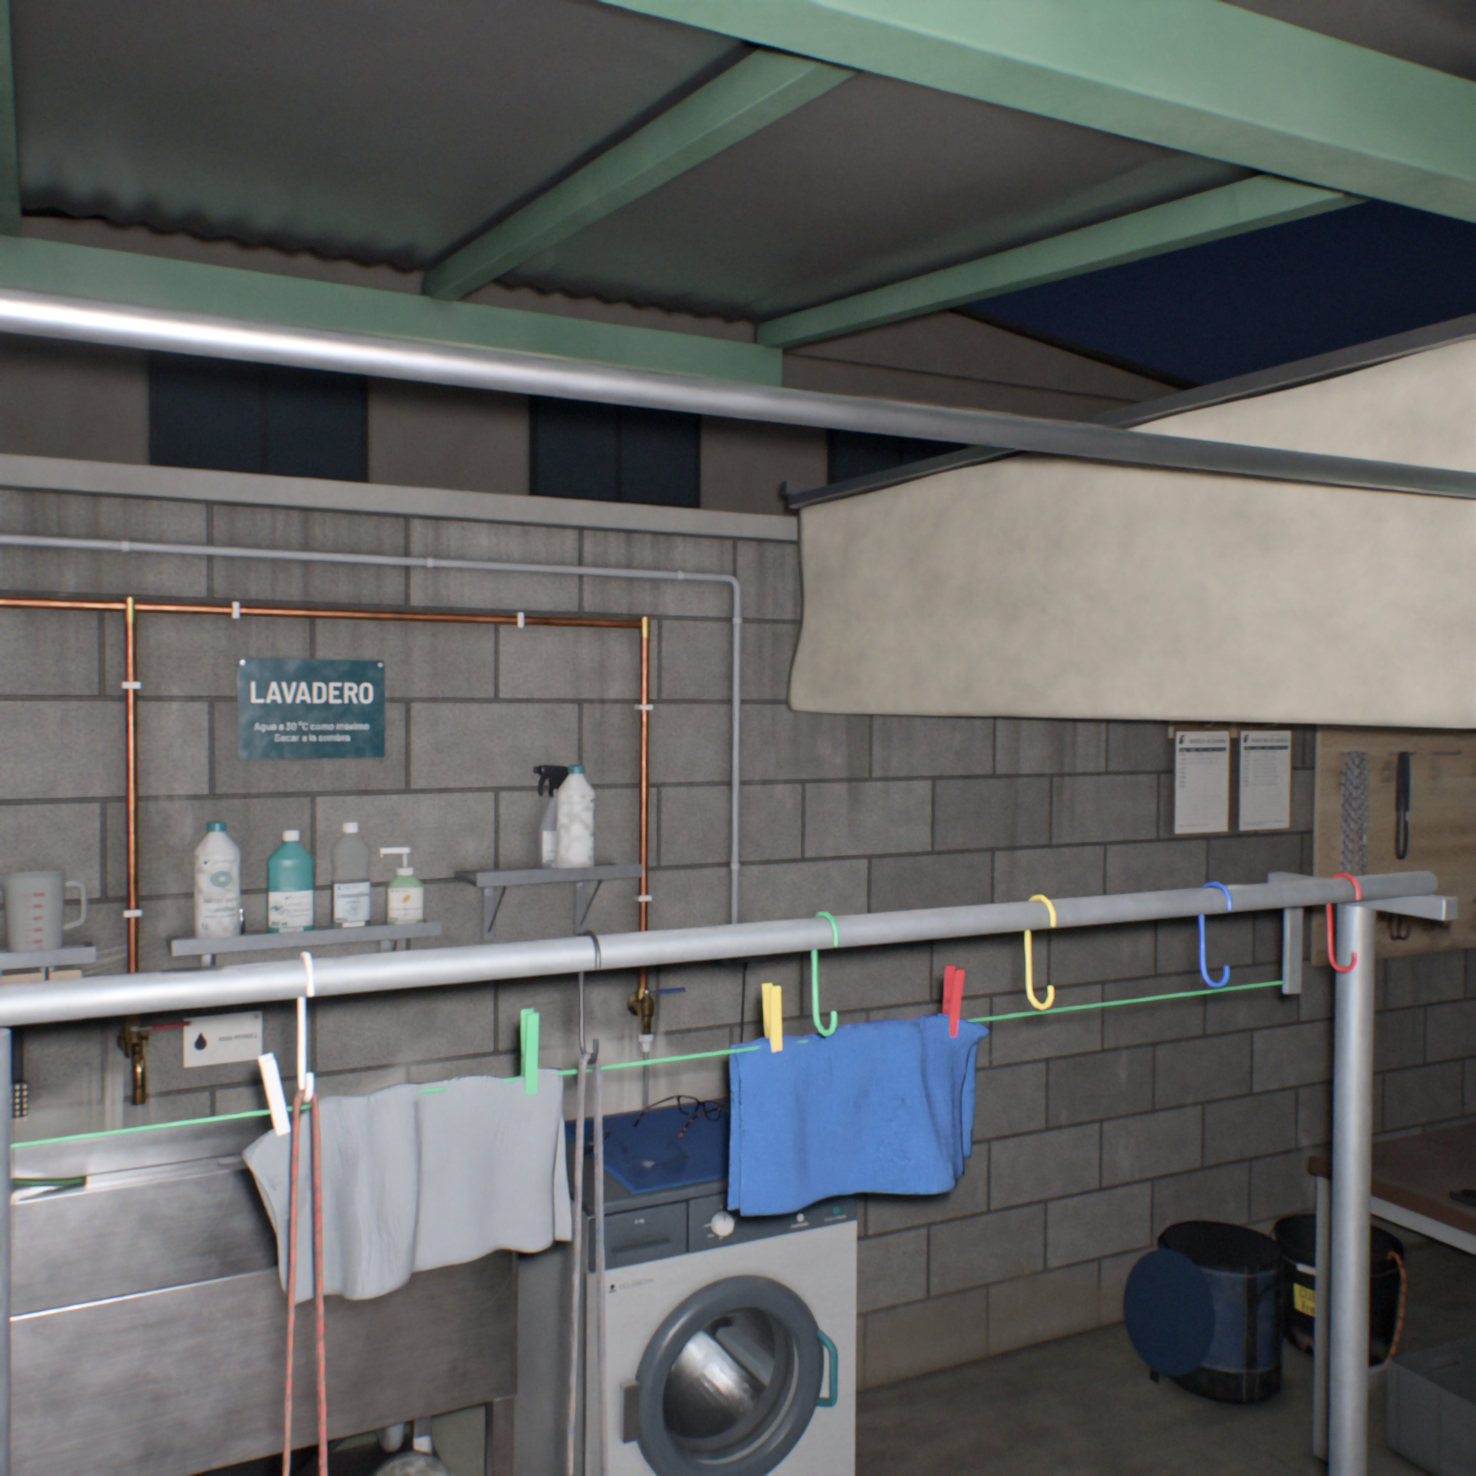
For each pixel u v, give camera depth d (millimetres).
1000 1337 3727
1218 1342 3477
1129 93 1198
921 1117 1396
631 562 3147
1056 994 3777
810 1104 1379
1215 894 1374
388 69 1707
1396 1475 3181
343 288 2782
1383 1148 3299
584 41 1602
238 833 2773
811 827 3395
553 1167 1250
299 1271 1174
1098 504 2307
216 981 938
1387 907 1569
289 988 960
